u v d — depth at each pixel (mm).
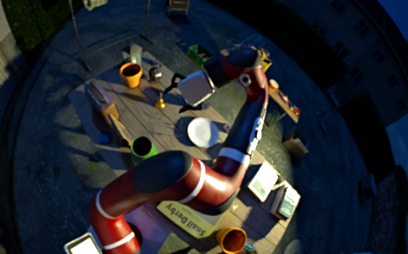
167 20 2775
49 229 691
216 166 352
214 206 284
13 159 731
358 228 1936
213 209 283
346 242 1617
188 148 818
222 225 679
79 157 1172
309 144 2341
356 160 3158
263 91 449
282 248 1339
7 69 672
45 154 1003
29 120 1017
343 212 1955
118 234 340
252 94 468
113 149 684
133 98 846
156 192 231
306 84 3539
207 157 829
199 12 3544
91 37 1916
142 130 780
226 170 335
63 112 1272
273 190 860
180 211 605
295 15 3216
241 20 4320
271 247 674
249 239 674
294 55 4293
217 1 4587
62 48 1617
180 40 2475
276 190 866
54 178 962
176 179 228
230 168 338
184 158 246
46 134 1086
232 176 329
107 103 619
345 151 2950
